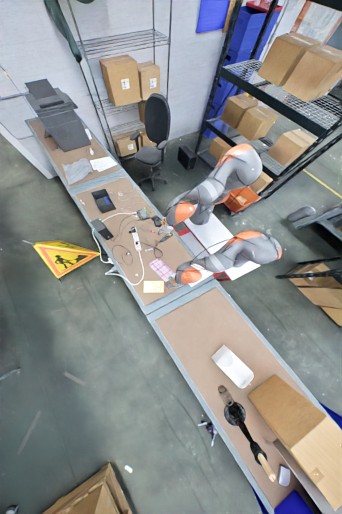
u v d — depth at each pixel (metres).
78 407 1.525
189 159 2.463
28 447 1.415
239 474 1.377
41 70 1.543
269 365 0.949
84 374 1.623
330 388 1.619
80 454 1.404
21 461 1.381
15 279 1.974
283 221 2.377
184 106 2.558
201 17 1.710
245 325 1.030
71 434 1.452
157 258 1.193
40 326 1.782
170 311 1.054
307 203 2.515
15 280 1.970
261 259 0.551
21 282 1.962
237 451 0.807
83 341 1.734
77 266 1.902
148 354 1.700
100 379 1.610
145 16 1.537
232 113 1.940
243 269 1.207
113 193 1.414
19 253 2.105
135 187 1.451
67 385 1.587
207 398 0.885
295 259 2.148
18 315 1.820
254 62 1.646
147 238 1.255
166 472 1.373
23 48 1.386
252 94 1.505
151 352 1.708
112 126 2.324
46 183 2.567
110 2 1.378
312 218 2.408
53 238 2.198
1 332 1.752
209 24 1.791
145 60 1.830
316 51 1.197
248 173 0.582
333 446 0.600
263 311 1.888
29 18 1.273
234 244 0.603
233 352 0.971
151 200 2.478
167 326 1.019
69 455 1.401
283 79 1.415
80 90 1.806
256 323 1.837
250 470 0.782
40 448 1.414
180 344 0.982
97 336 1.755
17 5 1.204
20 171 2.654
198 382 0.911
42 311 1.841
